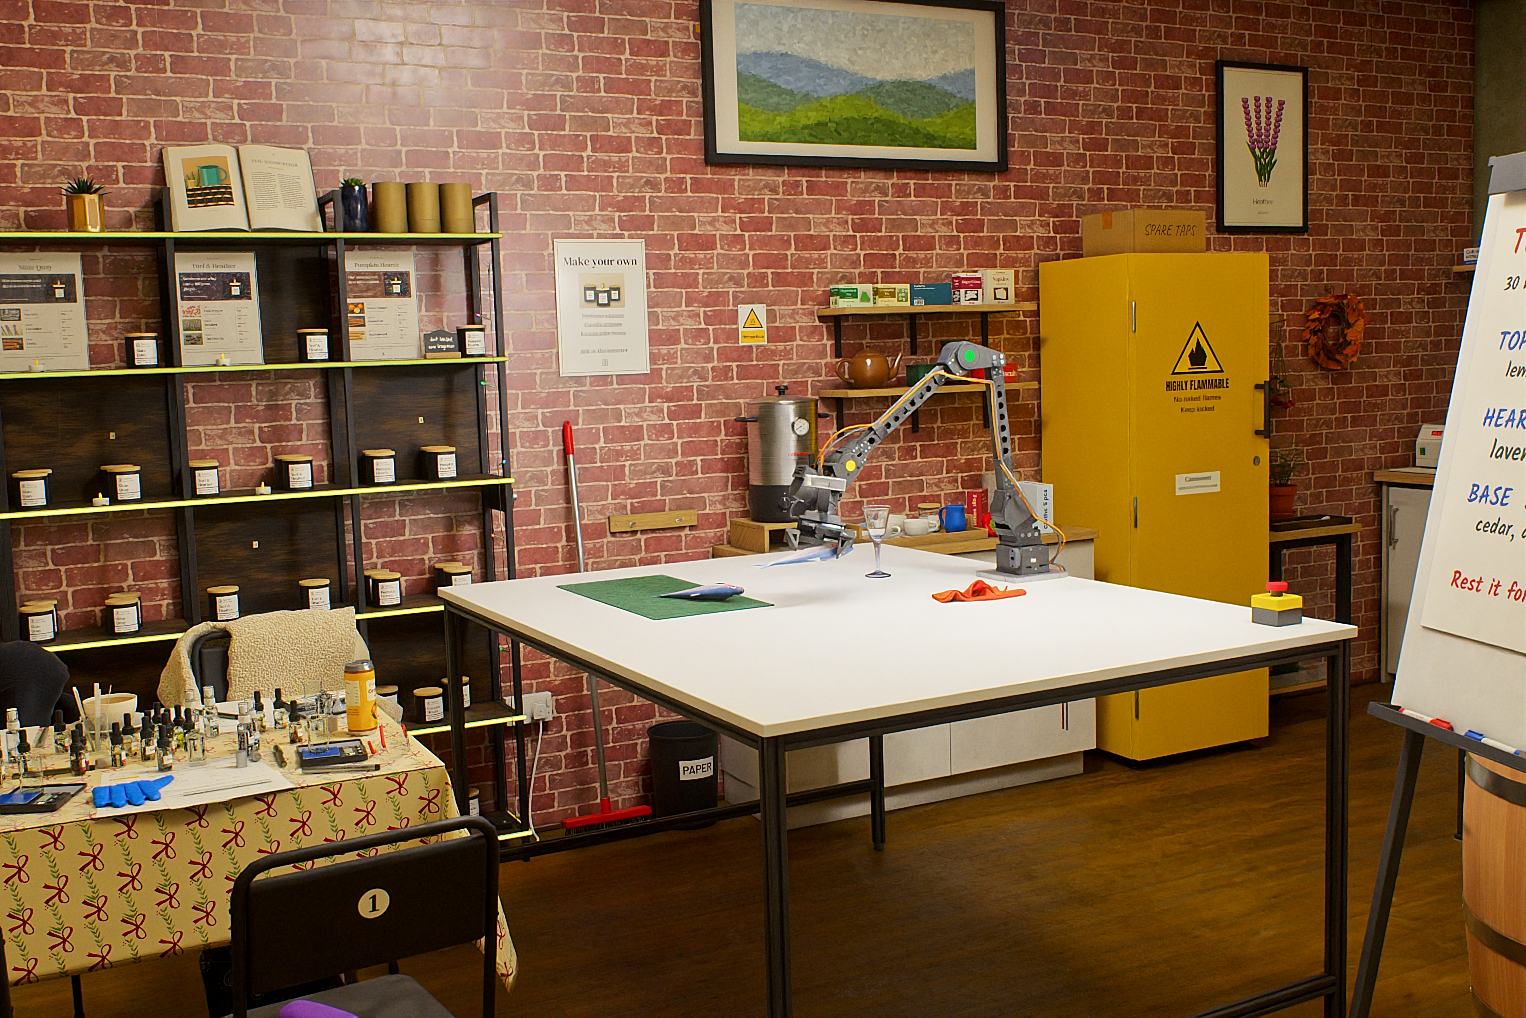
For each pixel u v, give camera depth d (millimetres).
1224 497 5233
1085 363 5240
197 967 3754
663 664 2771
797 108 4959
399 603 4301
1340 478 6225
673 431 4864
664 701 2648
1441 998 3340
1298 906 3914
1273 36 5879
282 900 2058
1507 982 2836
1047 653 2753
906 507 5284
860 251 5123
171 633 3978
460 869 2199
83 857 2512
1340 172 6095
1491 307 2609
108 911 2536
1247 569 5307
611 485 4783
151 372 3901
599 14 4646
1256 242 5920
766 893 2356
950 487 5360
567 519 4725
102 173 4054
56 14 3974
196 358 4017
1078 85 5477
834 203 5064
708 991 3519
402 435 4450
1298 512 6132
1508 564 2472
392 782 2737
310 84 4278
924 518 5036
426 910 2186
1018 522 3605
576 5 4611
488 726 4661
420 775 2762
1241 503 5271
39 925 2489
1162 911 3914
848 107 5044
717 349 4912
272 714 3215
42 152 3985
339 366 4115
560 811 4789
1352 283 6171
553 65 4593
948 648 2829
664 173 4782
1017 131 5373
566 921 3988
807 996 3473
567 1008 3451
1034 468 5519
